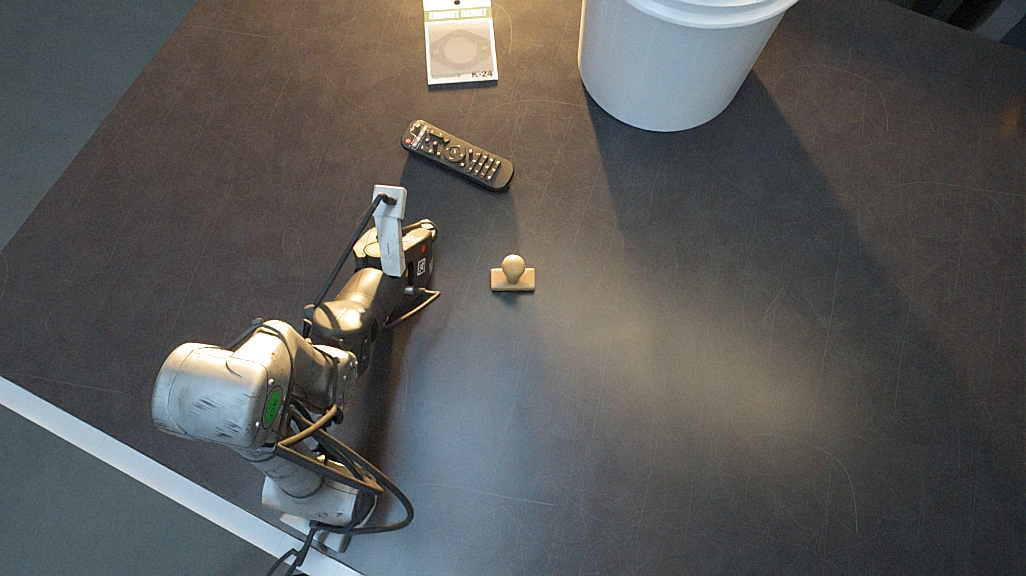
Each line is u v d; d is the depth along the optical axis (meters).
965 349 1.005
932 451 0.958
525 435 0.968
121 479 1.761
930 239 1.062
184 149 1.119
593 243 1.062
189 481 0.953
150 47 2.194
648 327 1.018
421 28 1.195
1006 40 1.948
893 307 1.026
